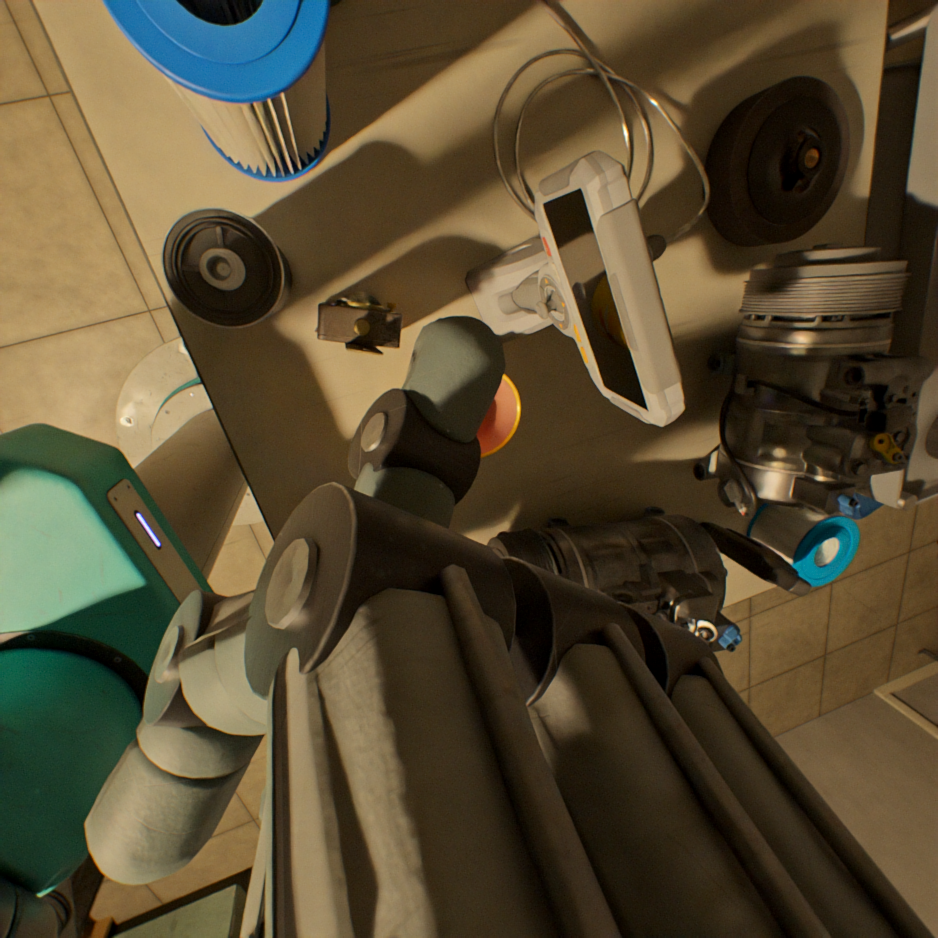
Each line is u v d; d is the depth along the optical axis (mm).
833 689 2254
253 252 337
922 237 561
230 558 1303
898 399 455
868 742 2153
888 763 2061
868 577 2036
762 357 491
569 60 450
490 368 76
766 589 772
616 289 269
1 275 978
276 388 482
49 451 340
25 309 1007
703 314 576
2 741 289
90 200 974
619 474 624
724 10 469
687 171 513
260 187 423
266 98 248
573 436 588
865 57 520
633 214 250
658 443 623
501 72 439
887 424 411
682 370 595
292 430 500
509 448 571
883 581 2072
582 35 446
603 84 464
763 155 483
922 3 1269
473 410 77
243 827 1632
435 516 73
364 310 378
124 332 1066
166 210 411
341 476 530
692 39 471
